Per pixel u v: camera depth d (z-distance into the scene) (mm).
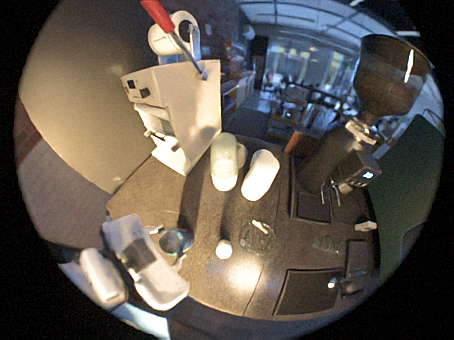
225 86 1529
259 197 320
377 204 141
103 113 224
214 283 122
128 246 62
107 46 152
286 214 280
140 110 301
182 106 274
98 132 218
